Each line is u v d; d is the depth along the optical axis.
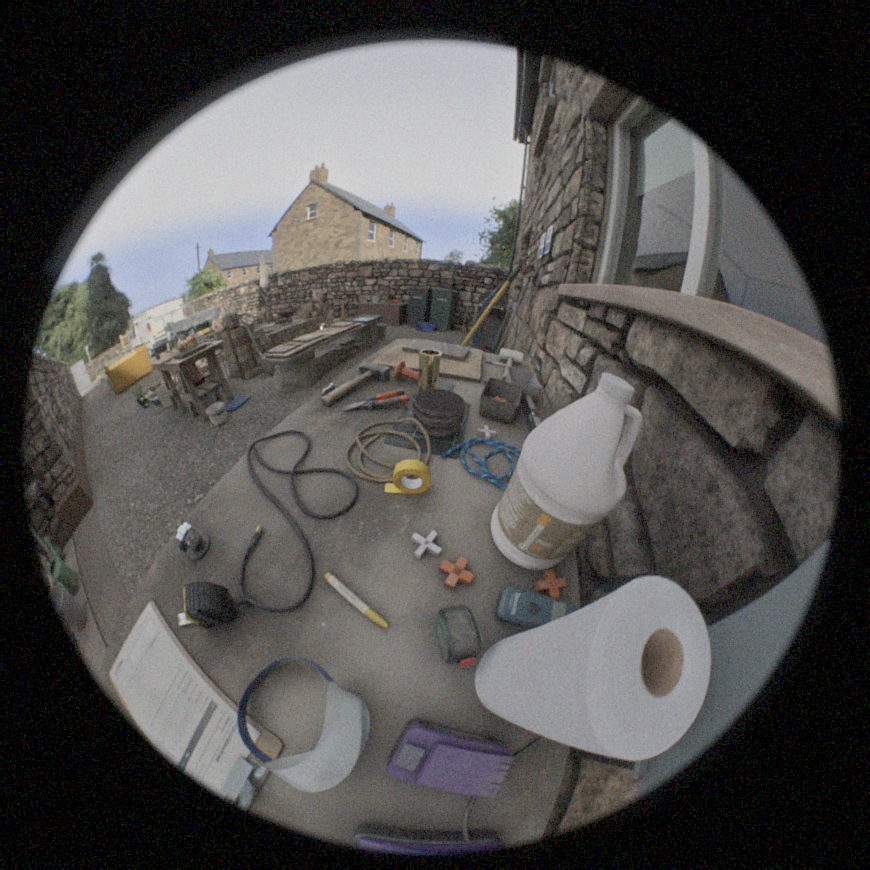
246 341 2.372
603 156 0.310
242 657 0.168
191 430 1.669
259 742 0.077
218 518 0.325
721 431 0.155
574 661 0.078
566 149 0.521
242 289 5.621
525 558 0.311
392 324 5.187
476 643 0.193
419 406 0.550
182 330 3.927
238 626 0.200
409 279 4.964
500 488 0.465
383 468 0.482
